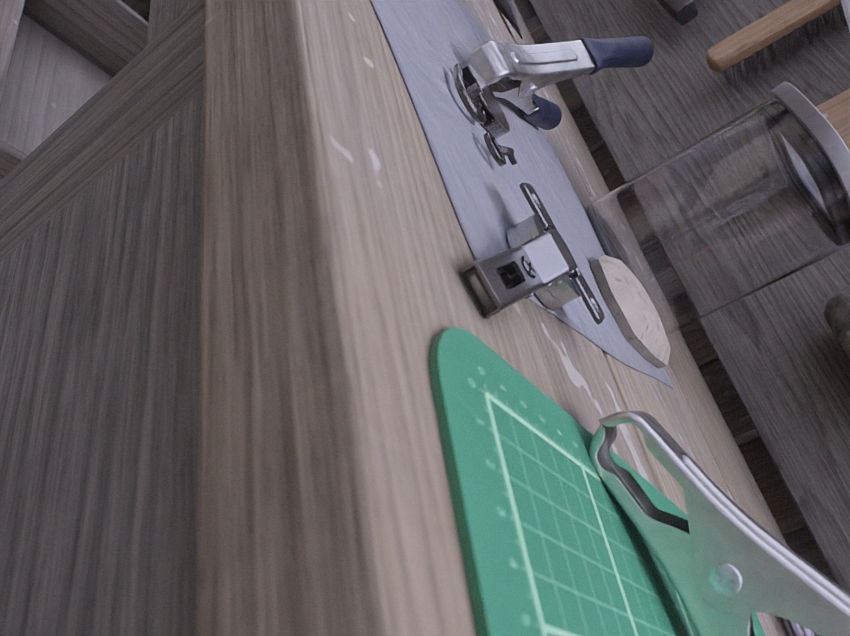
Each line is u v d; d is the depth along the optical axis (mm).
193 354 167
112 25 962
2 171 665
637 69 906
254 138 169
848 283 646
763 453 733
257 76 183
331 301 127
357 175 160
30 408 203
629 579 175
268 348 131
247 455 122
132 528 152
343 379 116
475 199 241
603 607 151
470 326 175
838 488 582
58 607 155
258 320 137
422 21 322
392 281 147
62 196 269
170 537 143
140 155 235
